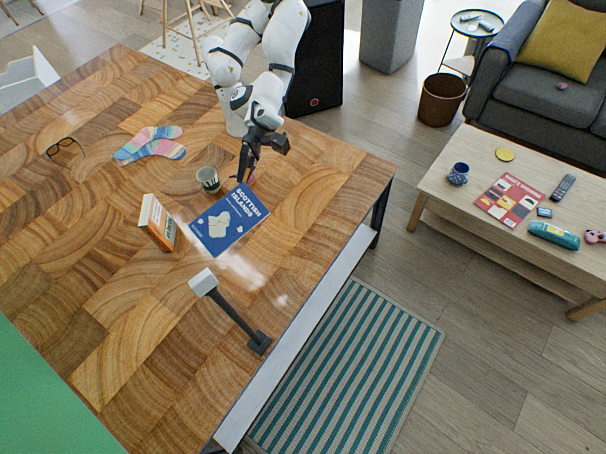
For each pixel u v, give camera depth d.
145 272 1.180
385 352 1.646
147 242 1.246
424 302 1.772
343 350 1.663
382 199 1.511
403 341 1.669
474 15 2.261
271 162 1.423
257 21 1.163
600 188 1.583
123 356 1.031
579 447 1.405
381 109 2.599
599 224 1.482
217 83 1.224
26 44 3.462
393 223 2.043
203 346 1.032
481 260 1.879
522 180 1.635
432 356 1.624
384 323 1.721
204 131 1.552
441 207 1.682
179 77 1.792
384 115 2.560
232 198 0.913
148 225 1.057
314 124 2.554
